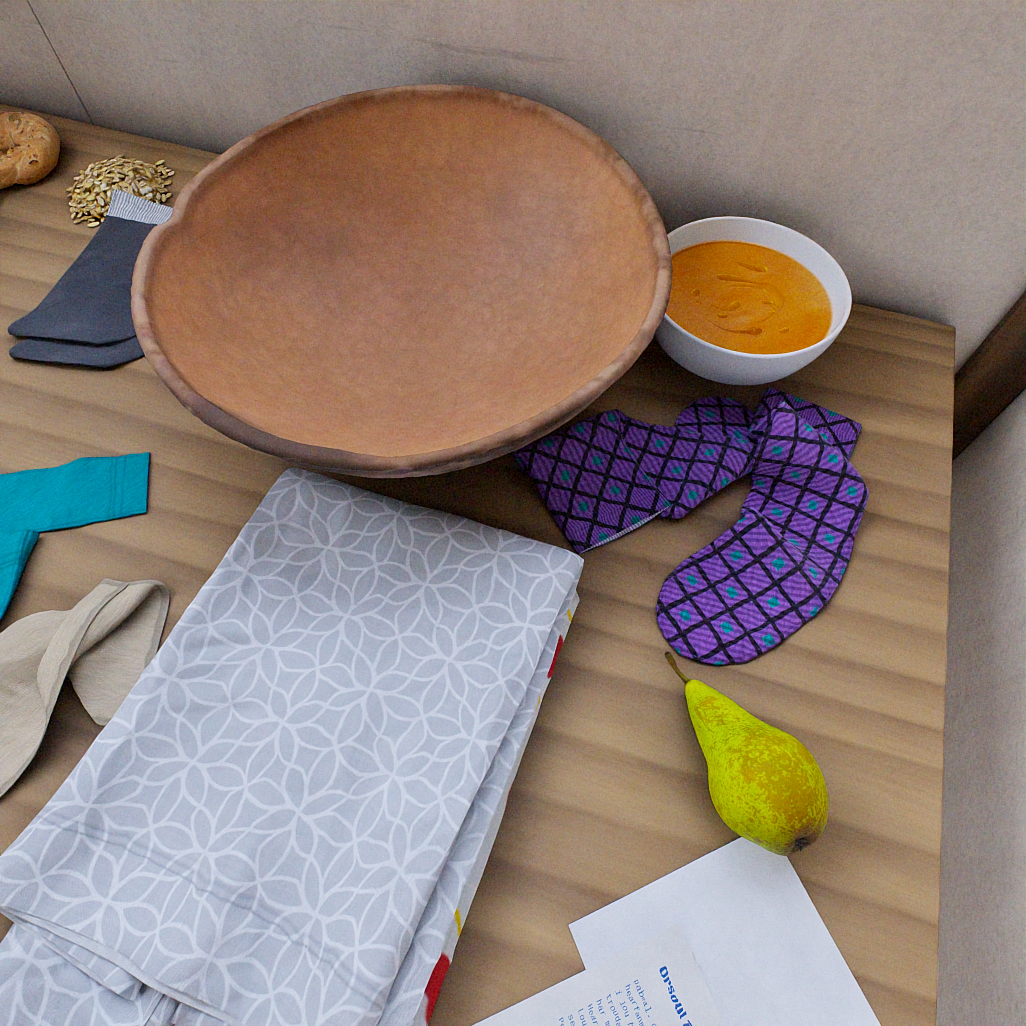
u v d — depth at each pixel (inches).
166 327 16.65
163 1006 11.91
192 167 26.03
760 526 16.94
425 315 21.36
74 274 22.68
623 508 18.10
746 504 18.34
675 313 19.69
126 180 24.49
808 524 18.01
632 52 19.07
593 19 18.71
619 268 18.86
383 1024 11.70
